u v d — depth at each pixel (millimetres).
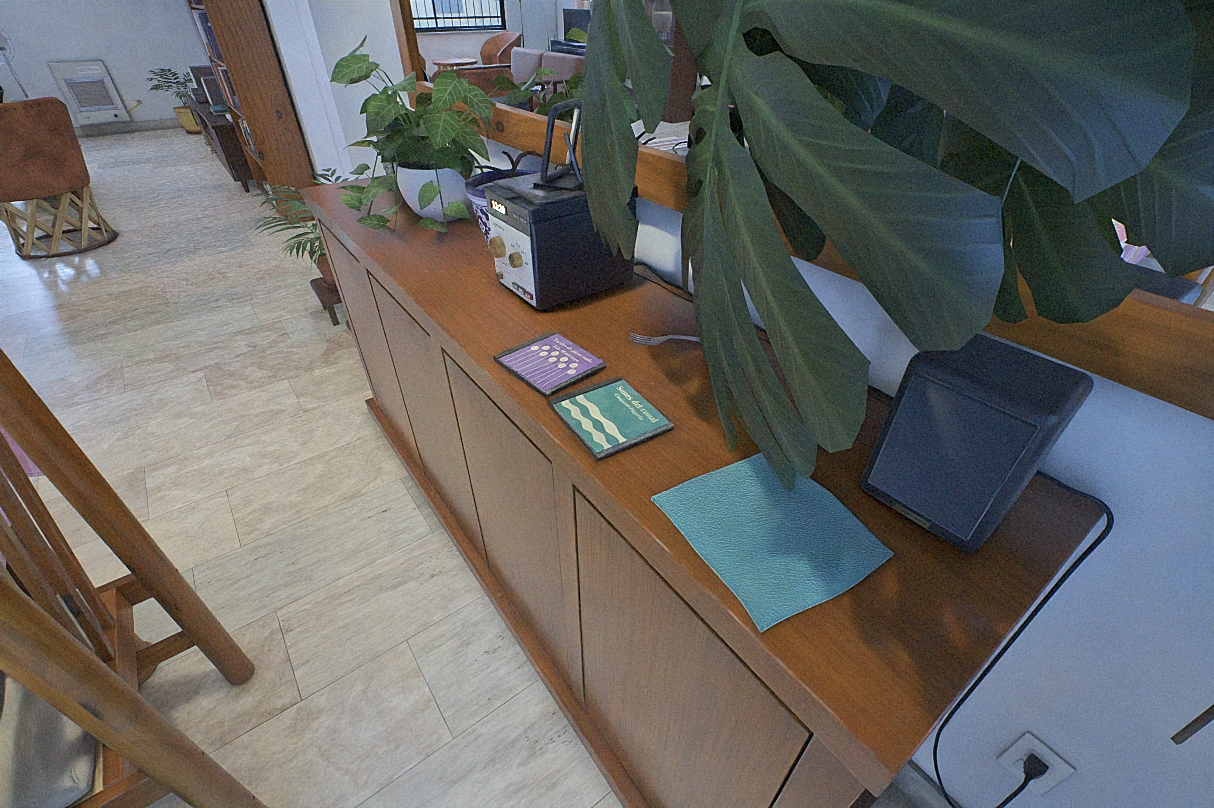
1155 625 682
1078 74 215
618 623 847
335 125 3781
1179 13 197
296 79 3449
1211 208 332
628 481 681
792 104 307
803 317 340
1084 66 213
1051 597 775
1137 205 353
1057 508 650
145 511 1781
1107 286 394
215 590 1550
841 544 601
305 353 2556
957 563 587
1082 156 227
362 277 1462
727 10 407
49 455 869
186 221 3980
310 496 1839
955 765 1040
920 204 268
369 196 1266
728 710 651
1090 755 814
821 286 891
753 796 683
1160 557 652
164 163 5280
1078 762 834
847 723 457
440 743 1240
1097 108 215
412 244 1305
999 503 534
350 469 1943
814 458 418
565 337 961
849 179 290
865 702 471
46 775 755
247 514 1774
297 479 1902
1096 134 219
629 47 498
